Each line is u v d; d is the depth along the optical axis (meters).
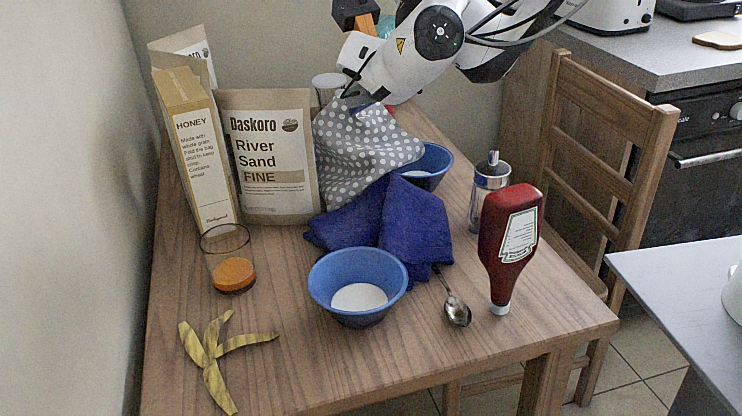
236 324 0.799
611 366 1.599
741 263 0.760
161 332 0.791
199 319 0.811
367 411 1.505
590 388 1.442
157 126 1.499
